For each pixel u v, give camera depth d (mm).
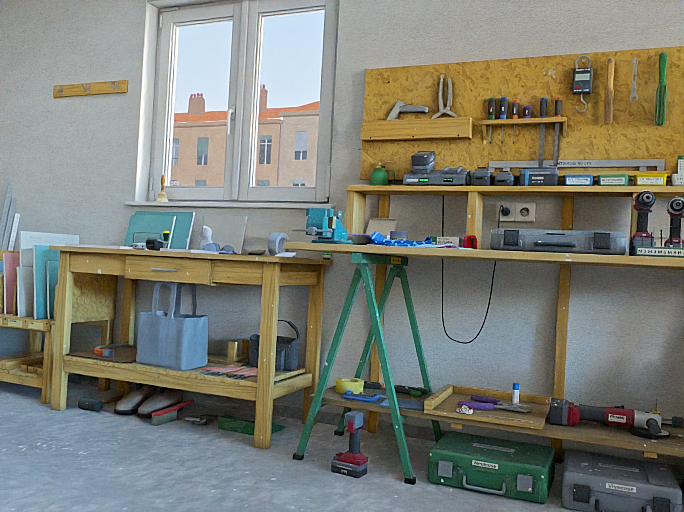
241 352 3170
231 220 3333
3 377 3335
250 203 3261
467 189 2662
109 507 1957
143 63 3614
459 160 2848
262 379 2651
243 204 3277
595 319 2654
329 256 3088
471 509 2098
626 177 2458
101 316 3516
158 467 2346
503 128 2778
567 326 2665
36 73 3932
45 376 3210
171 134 3667
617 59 2609
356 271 2444
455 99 2864
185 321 2846
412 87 2944
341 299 3098
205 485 2188
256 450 2617
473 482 2257
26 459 2357
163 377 2855
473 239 2495
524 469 2189
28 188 3927
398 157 2959
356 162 3091
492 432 2801
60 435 2682
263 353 2653
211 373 2776
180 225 3442
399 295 2985
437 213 2928
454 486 2285
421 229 2954
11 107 4005
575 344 2681
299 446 2519
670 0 2583
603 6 2681
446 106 2879
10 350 3942
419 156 2746
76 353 3108
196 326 2911
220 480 2245
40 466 2290
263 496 2115
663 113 2489
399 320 2981
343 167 3116
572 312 2689
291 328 3198
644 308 2584
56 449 2493
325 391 2642
